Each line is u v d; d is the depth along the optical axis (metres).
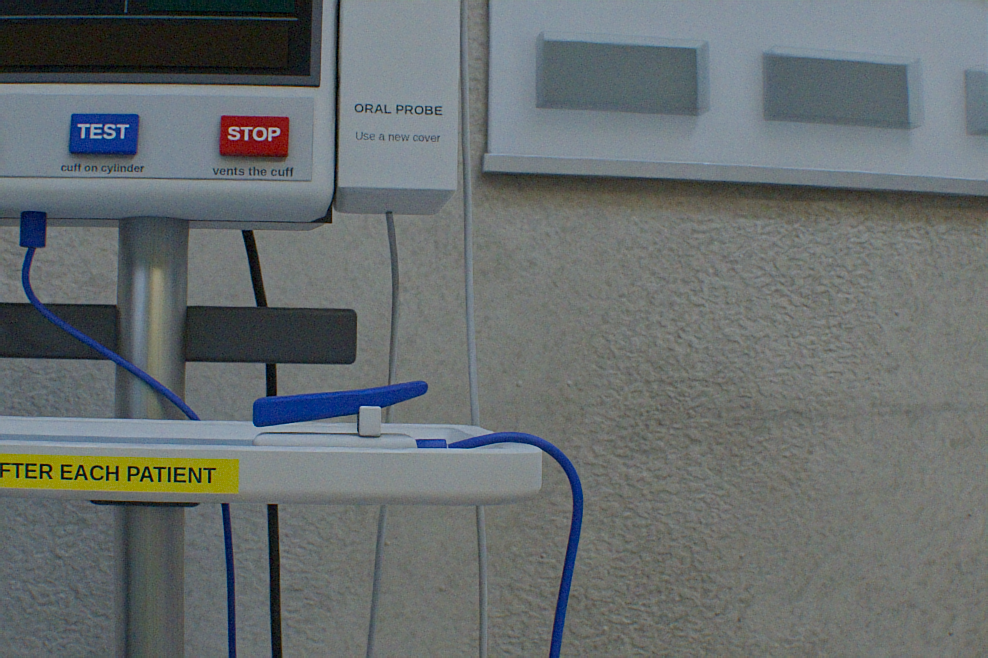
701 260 1.117
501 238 1.101
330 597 1.078
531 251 1.103
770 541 1.116
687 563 1.108
